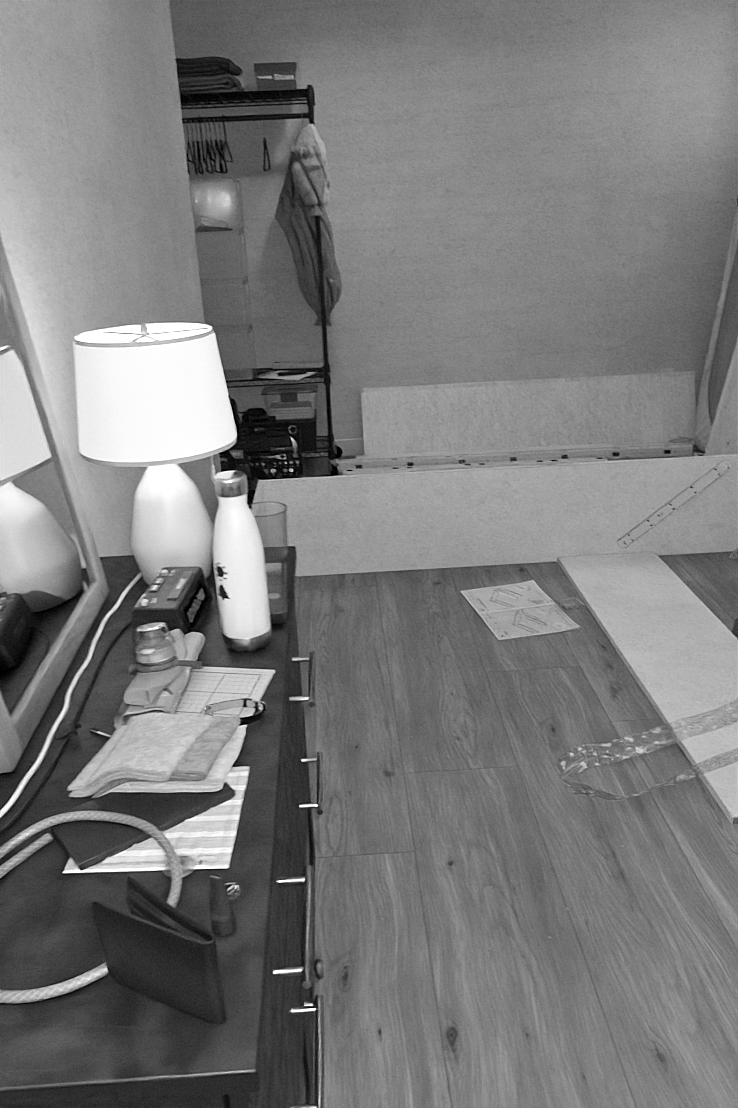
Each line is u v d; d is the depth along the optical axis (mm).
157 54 2792
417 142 4560
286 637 1288
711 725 2417
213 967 665
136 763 936
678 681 2642
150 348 1266
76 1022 694
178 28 4314
